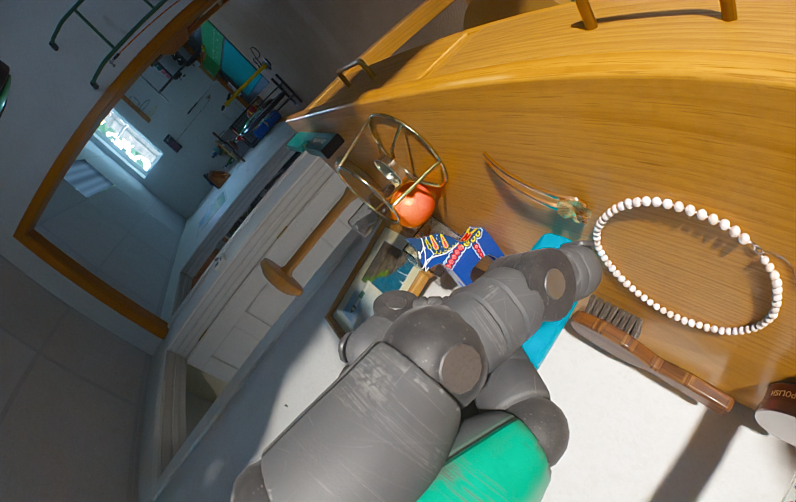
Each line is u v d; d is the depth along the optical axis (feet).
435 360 0.245
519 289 0.299
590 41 0.575
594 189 0.678
